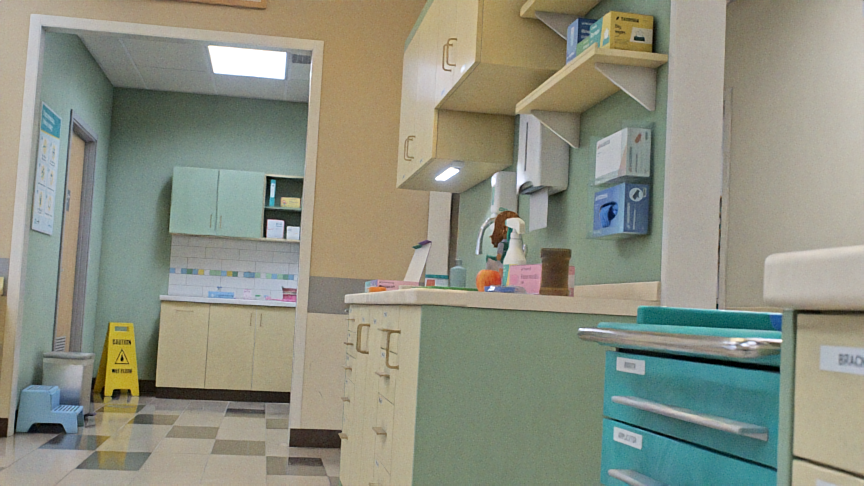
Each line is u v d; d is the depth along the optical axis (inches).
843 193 166.50
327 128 240.14
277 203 357.84
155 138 352.49
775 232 188.27
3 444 213.28
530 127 132.94
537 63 129.25
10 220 226.94
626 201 100.31
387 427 112.29
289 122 360.61
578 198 124.74
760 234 194.01
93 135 314.78
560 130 125.59
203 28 236.64
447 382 93.07
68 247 304.73
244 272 354.59
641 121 104.84
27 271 242.01
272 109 359.88
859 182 162.11
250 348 332.90
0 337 225.07
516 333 94.43
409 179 186.38
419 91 176.64
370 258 240.03
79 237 318.27
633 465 45.80
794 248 181.05
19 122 228.50
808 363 26.69
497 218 129.09
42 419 233.95
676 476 41.42
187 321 330.04
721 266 208.66
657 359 44.03
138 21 234.24
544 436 94.30
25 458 197.20
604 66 100.59
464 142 159.39
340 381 237.10
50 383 256.60
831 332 25.70
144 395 335.67
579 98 117.43
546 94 116.27
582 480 94.66
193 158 354.26
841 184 167.26
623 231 100.07
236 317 332.74
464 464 92.89
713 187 97.05
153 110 352.93
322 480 191.30
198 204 341.23
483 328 93.93
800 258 25.85
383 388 118.19
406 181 189.52
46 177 253.73
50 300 270.16
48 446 214.07
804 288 25.54
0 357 224.82
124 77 336.74
